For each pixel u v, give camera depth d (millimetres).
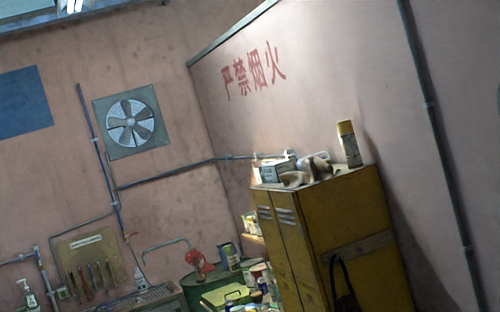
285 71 3233
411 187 2413
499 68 1758
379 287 2620
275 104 3513
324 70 2814
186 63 5069
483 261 2107
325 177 2613
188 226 5090
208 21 5141
